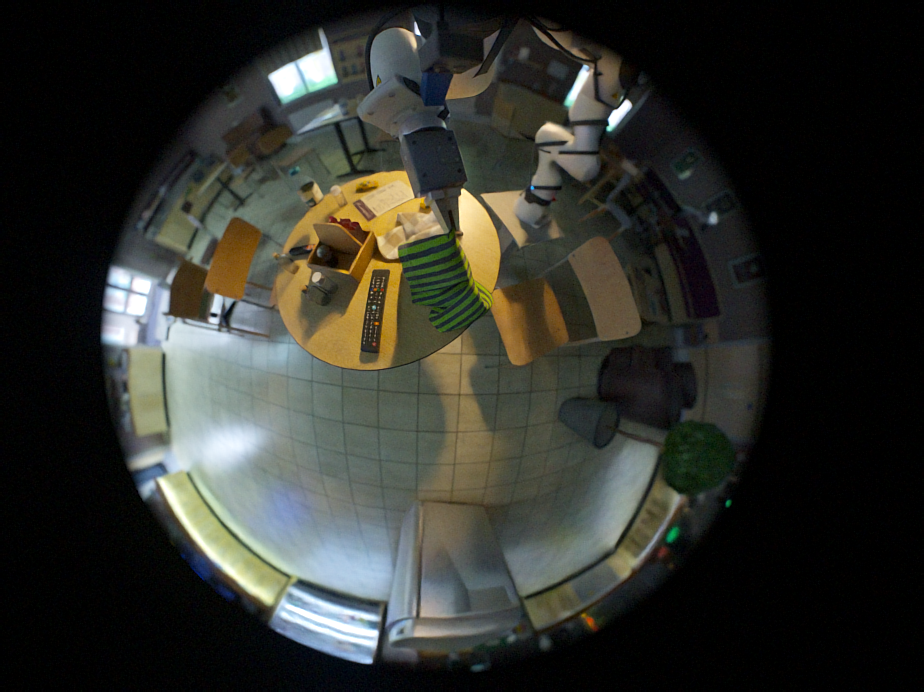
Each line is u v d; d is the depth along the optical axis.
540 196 0.429
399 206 0.437
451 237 0.208
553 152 0.262
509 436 1.085
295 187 1.270
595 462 1.076
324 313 0.388
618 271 0.385
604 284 0.459
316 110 0.982
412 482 1.007
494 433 1.083
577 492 1.027
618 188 0.803
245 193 1.260
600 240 0.398
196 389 0.876
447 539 0.618
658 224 1.184
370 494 0.968
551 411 1.121
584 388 1.157
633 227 1.582
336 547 0.816
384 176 0.455
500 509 0.996
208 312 0.521
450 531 0.688
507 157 1.479
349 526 0.891
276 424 0.980
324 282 0.337
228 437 0.878
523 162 1.490
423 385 1.100
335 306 0.392
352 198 0.436
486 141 1.524
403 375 1.101
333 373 1.073
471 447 1.064
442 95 0.064
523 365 0.738
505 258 0.932
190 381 0.869
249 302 0.520
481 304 0.344
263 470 0.888
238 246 0.407
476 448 1.065
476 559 0.468
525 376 1.142
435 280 0.286
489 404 1.107
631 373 0.772
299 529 0.807
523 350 0.702
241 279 0.461
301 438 0.988
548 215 0.554
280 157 1.391
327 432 1.016
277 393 1.017
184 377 0.852
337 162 1.340
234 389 0.968
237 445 0.884
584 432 0.776
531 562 0.862
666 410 0.436
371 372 1.091
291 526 0.799
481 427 1.085
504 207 0.574
